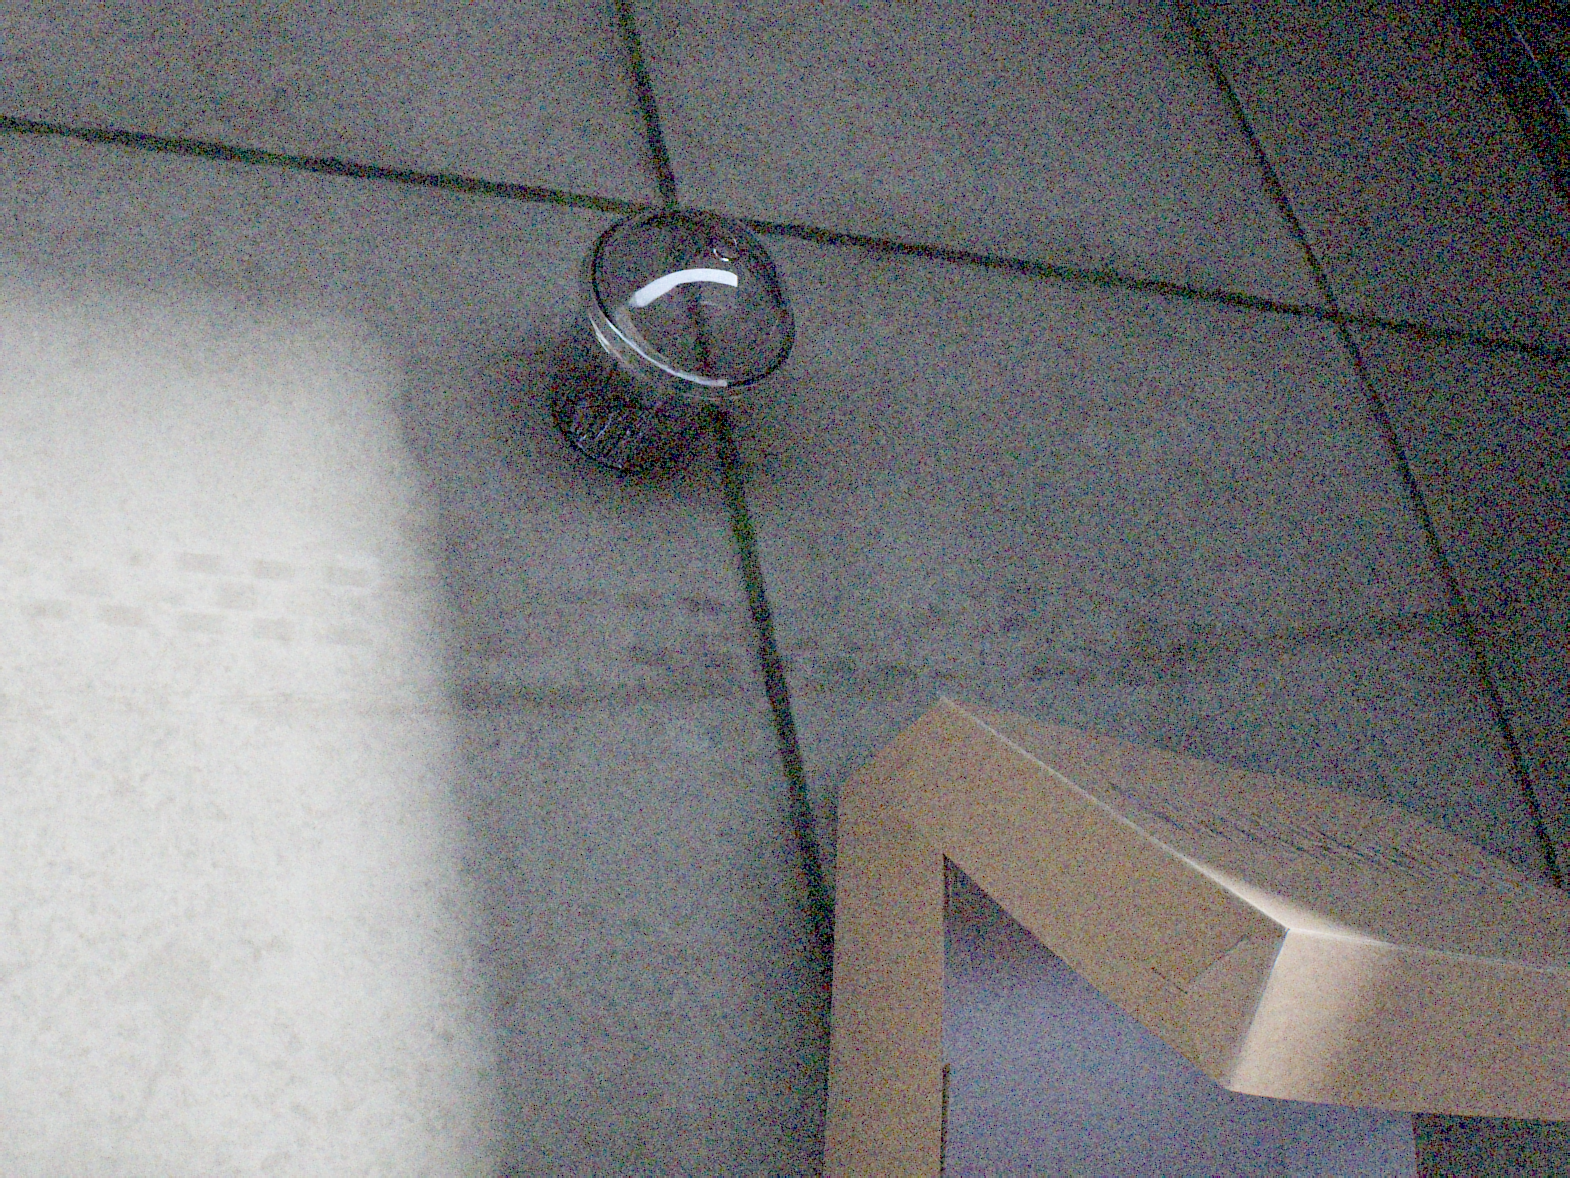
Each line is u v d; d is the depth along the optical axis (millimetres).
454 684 622
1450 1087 371
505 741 614
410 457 681
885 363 799
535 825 596
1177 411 847
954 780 550
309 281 721
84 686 576
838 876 616
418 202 769
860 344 802
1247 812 512
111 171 724
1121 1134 578
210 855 552
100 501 624
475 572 656
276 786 575
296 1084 511
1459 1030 372
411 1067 526
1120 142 983
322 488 658
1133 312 886
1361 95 1137
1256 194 1002
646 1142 531
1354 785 725
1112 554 768
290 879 555
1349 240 1009
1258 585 787
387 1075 522
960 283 853
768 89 901
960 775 548
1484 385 966
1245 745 720
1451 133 1157
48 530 609
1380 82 1162
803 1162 541
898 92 938
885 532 733
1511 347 1005
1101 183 950
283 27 814
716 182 841
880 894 579
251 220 732
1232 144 1028
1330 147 1073
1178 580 772
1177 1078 600
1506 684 803
